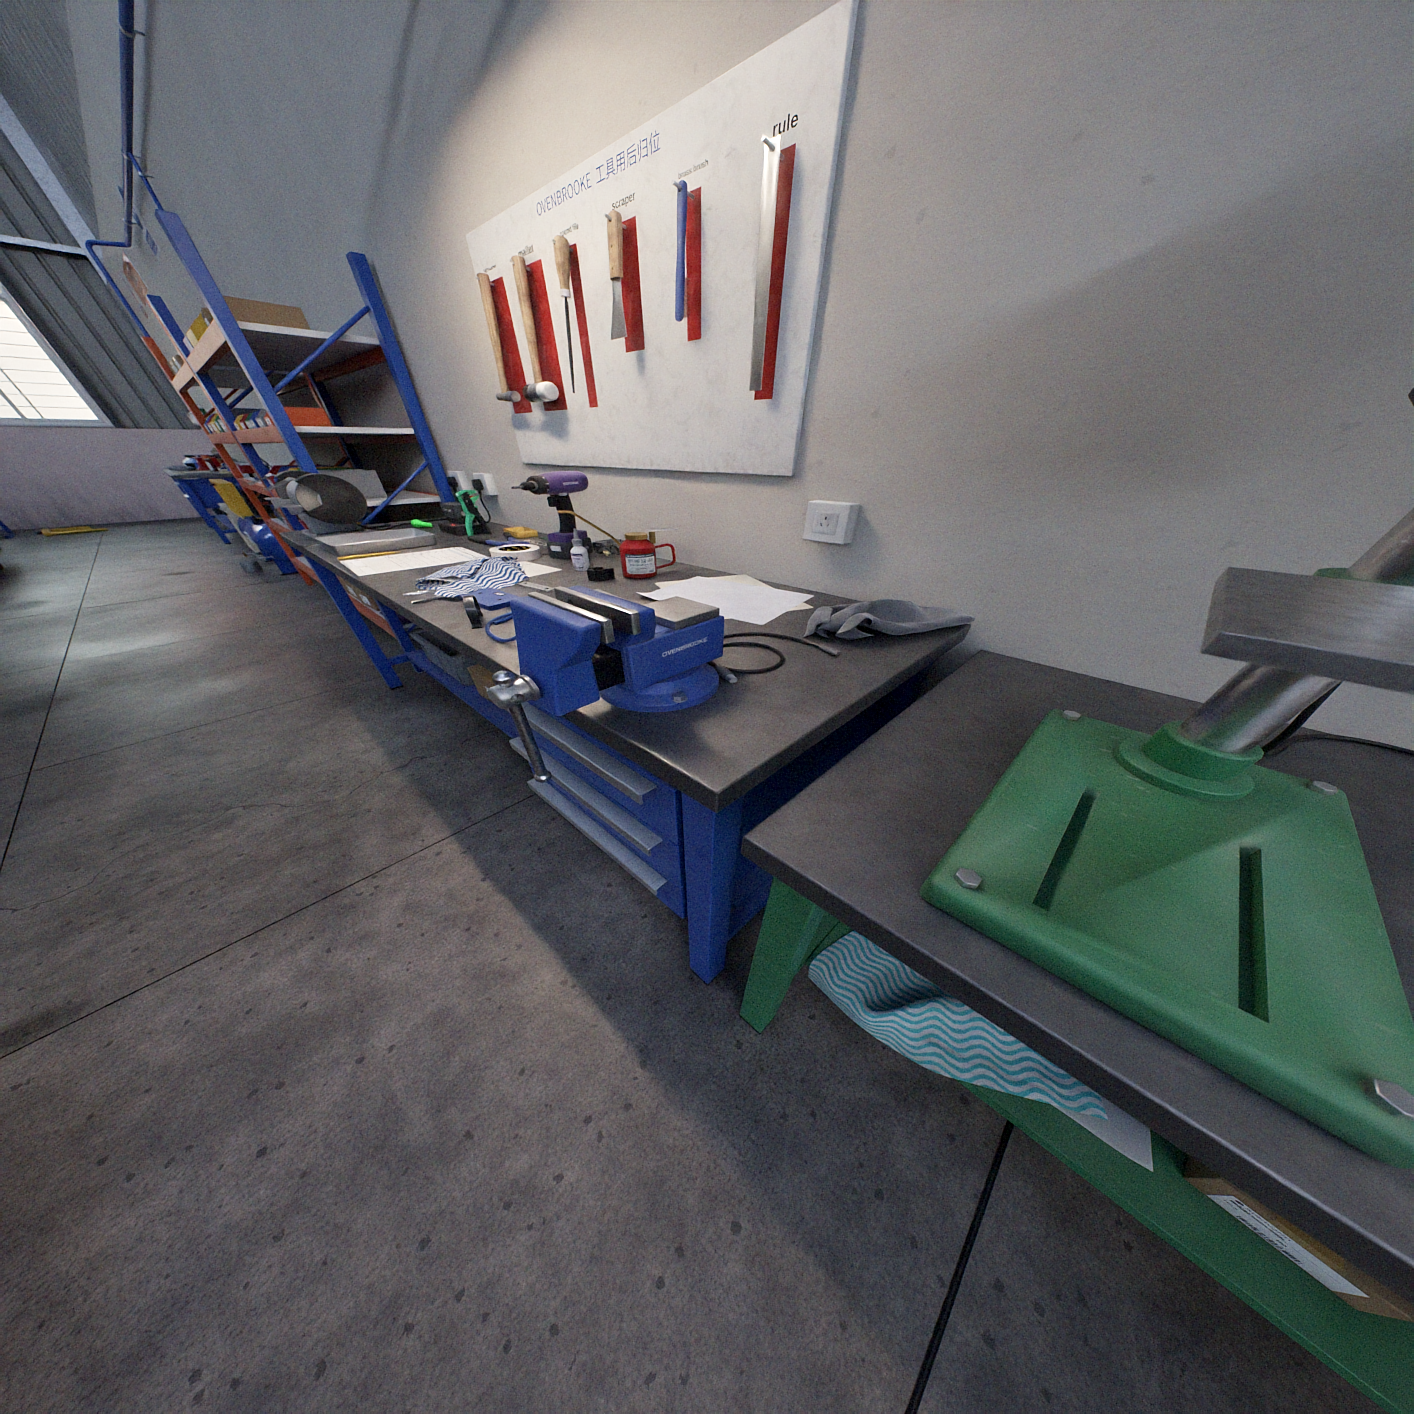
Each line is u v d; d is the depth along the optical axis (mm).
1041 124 463
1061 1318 559
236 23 1233
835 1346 542
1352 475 450
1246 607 214
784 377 751
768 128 599
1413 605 217
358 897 1078
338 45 1032
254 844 1221
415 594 894
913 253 577
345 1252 604
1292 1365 530
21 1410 506
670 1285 581
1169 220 443
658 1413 504
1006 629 737
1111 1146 589
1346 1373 449
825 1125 717
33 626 2684
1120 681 670
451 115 929
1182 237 443
